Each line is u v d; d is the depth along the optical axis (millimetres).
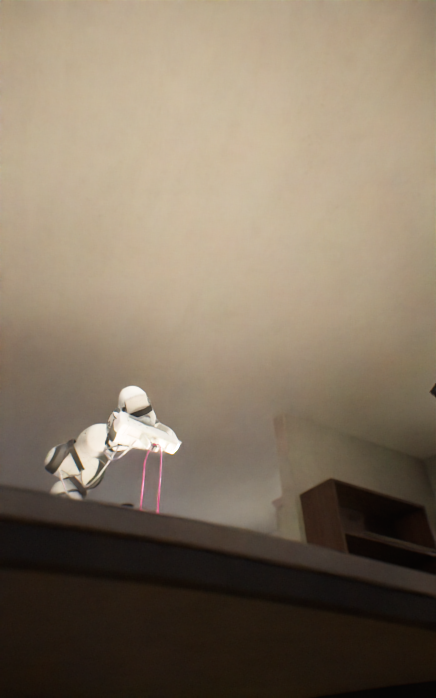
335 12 1705
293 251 2461
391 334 2978
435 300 2762
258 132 1993
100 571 496
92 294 2661
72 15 1696
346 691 1485
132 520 522
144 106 1909
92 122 1954
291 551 611
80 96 1882
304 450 3534
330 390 3432
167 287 2631
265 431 3860
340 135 2015
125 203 2228
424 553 3143
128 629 844
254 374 3268
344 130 2001
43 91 1870
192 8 1683
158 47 1764
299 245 2433
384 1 1690
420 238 2426
